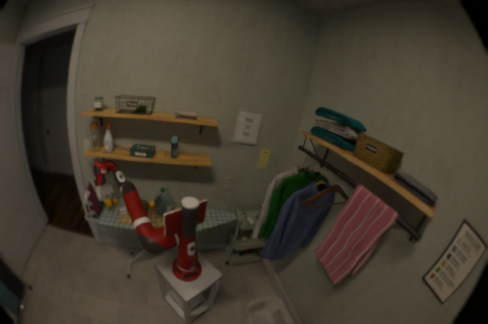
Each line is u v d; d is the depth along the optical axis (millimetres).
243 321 1187
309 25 1247
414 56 469
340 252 725
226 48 1201
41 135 1939
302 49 1343
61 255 1087
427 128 479
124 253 1605
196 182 1619
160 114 1196
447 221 290
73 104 977
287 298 1379
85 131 1122
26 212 882
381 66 739
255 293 1540
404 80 590
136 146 1217
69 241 1331
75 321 516
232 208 1872
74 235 1456
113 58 978
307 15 1195
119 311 919
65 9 546
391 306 410
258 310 1314
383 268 609
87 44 834
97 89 1031
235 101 1406
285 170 1837
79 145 1143
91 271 1167
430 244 357
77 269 1079
